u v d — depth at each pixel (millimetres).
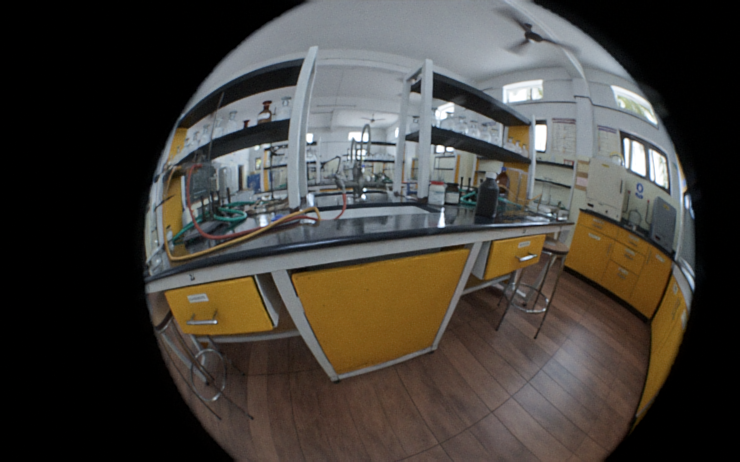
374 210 779
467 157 3952
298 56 1386
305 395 632
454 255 567
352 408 637
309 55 344
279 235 349
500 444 467
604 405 410
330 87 3344
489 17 735
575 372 747
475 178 4005
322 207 670
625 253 1205
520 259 658
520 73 2119
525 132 1123
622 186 1139
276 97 2872
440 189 785
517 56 1605
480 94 786
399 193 1133
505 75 2435
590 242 1652
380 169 9855
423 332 795
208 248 252
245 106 2416
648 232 1073
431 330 819
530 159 1136
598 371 678
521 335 1120
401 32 1430
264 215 539
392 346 753
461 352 1009
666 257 583
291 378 694
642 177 1007
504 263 680
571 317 1246
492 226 553
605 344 872
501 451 429
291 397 592
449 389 782
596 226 1523
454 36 1474
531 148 1120
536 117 2363
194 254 201
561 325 1173
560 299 1504
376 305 542
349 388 735
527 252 746
